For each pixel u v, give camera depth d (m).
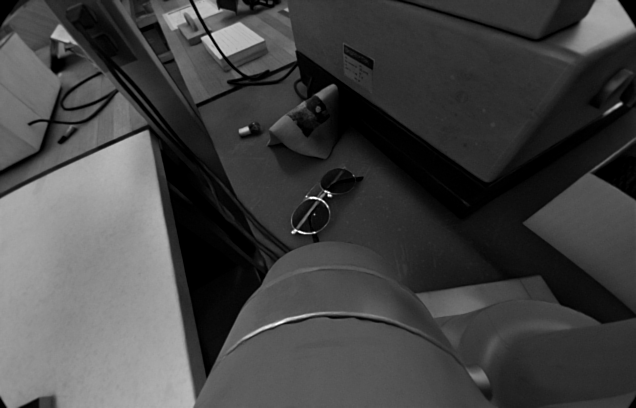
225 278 1.041
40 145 0.544
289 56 0.621
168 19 0.999
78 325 0.295
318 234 0.313
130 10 1.248
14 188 0.498
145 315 0.289
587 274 0.239
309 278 0.067
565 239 0.243
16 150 0.509
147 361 0.259
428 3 0.185
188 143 0.567
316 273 0.069
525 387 0.116
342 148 0.397
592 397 0.080
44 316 0.310
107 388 0.250
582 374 0.088
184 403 0.232
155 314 0.287
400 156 0.320
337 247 0.114
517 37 0.149
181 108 0.504
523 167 0.237
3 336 0.302
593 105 0.184
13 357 0.284
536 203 0.290
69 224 0.399
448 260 0.268
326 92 0.357
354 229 0.309
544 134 0.186
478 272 0.257
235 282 1.023
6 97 0.505
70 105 0.675
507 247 0.266
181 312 0.286
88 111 0.631
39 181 0.486
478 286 0.239
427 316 0.065
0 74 0.510
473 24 0.167
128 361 0.262
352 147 0.394
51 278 0.342
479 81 0.180
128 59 0.372
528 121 0.165
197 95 0.582
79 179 0.466
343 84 0.364
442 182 0.273
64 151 0.536
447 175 0.260
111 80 0.415
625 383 0.070
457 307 0.232
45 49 1.124
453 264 0.265
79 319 0.300
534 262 0.254
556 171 0.310
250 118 0.490
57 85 0.726
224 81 0.601
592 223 0.214
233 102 0.536
